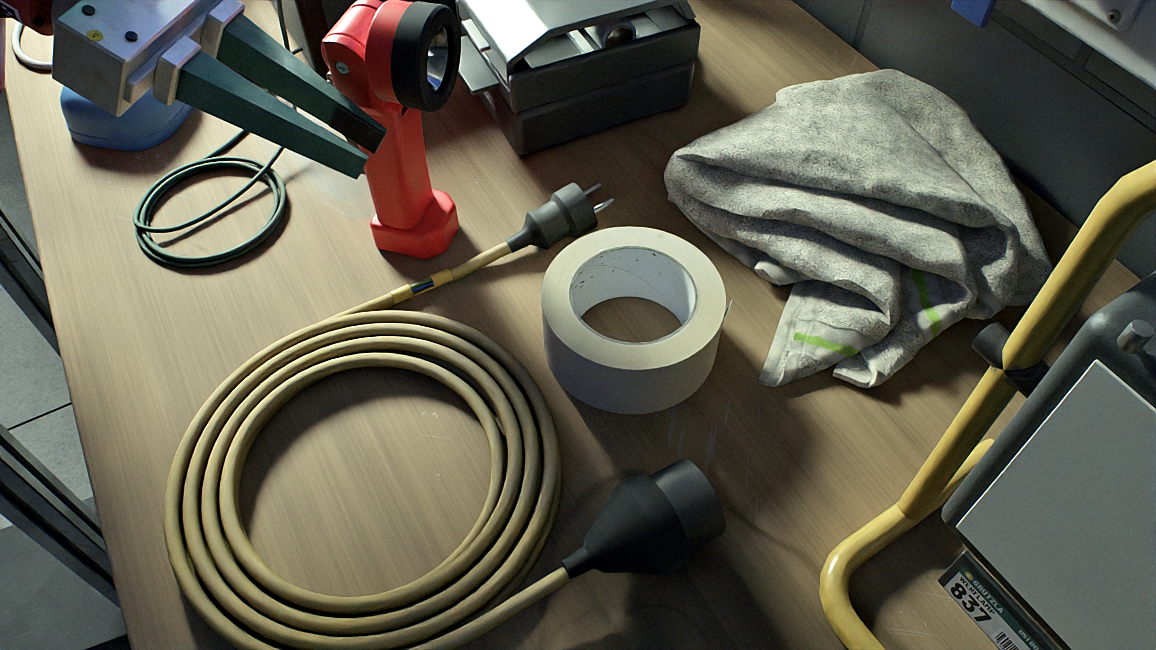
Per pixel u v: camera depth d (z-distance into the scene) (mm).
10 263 896
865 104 629
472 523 488
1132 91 558
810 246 574
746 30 785
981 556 392
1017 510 355
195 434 505
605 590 464
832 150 588
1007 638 400
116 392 541
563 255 546
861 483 504
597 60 628
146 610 455
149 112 670
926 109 658
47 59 763
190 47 453
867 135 603
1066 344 566
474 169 669
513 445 499
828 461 513
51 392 1605
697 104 719
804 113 618
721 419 531
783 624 453
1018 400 539
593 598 462
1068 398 305
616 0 623
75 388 543
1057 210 652
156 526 485
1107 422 294
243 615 437
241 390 522
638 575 469
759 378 544
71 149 686
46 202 648
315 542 480
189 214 639
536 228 597
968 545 398
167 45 456
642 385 506
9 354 1660
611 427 527
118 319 578
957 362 557
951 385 546
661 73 669
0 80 548
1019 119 649
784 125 610
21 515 737
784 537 483
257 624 434
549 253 615
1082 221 635
